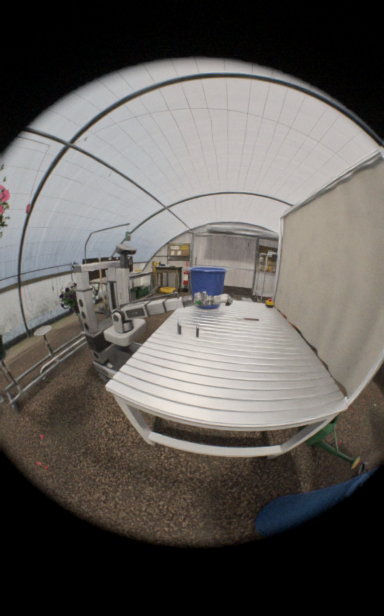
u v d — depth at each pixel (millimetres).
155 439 492
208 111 316
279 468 329
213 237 3989
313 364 455
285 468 312
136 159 768
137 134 459
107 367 930
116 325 905
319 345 536
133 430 646
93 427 549
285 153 635
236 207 2549
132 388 371
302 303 784
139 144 583
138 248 3261
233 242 3927
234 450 440
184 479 346
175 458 494
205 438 659
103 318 2323
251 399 345
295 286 856
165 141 635
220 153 880
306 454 347
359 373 220
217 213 2989
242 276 4195
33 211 462
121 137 425
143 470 364
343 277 380
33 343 1089
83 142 275
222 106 254
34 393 489
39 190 338
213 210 2773
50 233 883
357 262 290
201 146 765
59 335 1505
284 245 1053
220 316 978
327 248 485
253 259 3969
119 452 442
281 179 1127
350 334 310
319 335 554
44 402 490
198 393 375
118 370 928
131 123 320
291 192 1329
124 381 381
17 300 822
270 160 835
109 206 1312
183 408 318
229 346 632
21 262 685
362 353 236
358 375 221
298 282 822
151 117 318
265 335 731
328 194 358
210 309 1105
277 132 401
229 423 273
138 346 1282
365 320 243
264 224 3296
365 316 244
